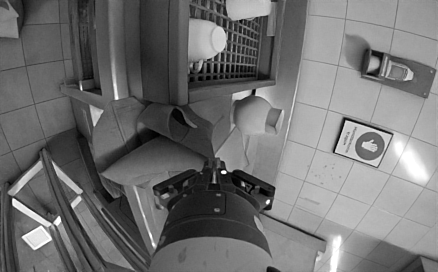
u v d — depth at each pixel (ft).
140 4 0.693
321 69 2.072
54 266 2.733
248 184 0.588
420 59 1.235
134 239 2.562
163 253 0.241
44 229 2.507
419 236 1.756
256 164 3.197
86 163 3.039
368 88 1.785
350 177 2.328
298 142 2.676
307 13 1.854
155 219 1.382
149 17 0.694
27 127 1.995
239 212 0.321
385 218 2.108
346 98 2.013
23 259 2.089
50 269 2.639
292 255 2.659
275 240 2.967
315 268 3.347
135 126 0.919
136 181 0.969
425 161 1.533
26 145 2.038
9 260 0.899
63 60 2.193
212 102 1.571
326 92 2.151
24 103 1.857
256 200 0.483
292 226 3.331
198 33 0.884
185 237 0.253
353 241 2.587
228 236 0.251
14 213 1.951
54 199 1.424
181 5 0.586
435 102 1.268
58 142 2.553
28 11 1.407
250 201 0.476
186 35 0.673
